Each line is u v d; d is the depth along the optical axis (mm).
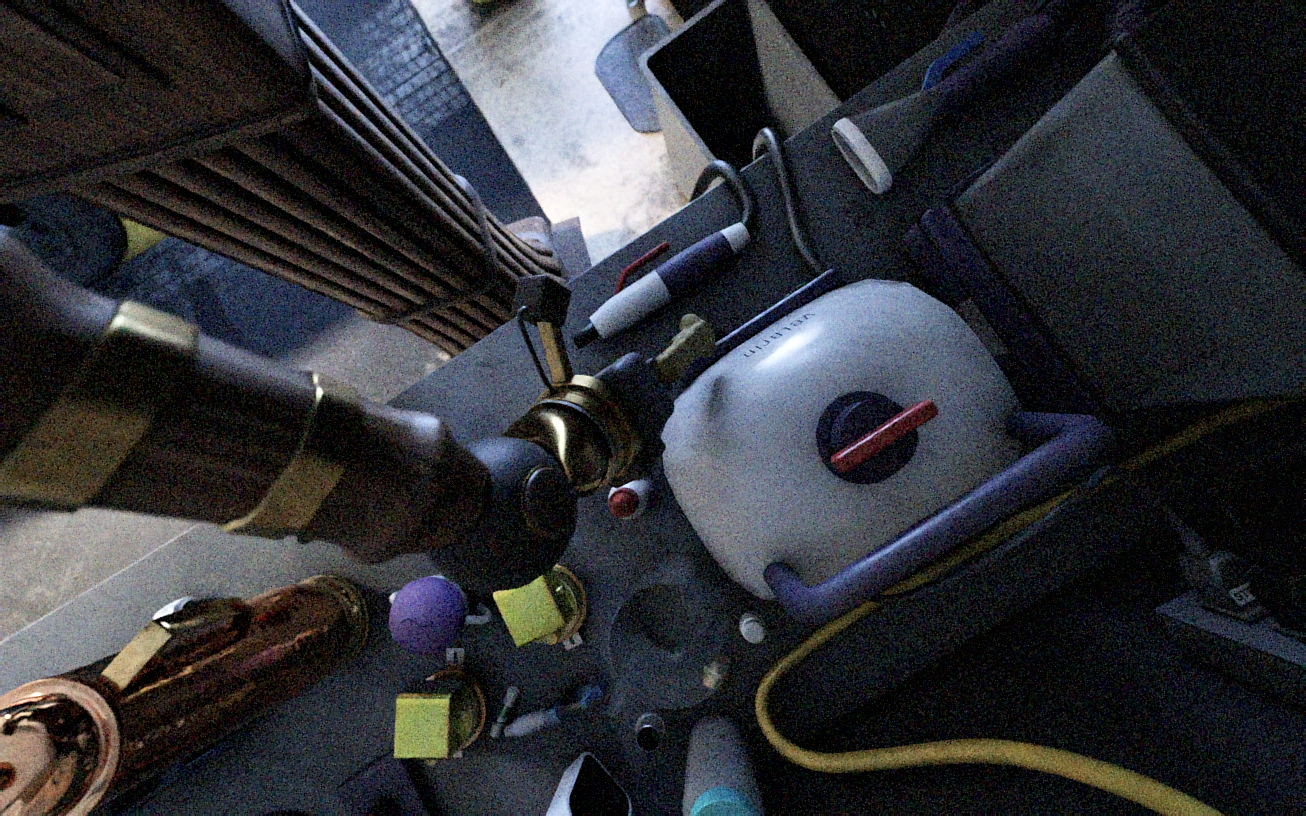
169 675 391
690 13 1478
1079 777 313
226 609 411
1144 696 393
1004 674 484
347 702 578
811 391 356
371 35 1617
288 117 412
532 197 1543
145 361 124
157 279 1621
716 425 374
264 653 454
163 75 358
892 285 403
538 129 1560
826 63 1058
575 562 567
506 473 208
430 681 530
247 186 487
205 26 336
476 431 586
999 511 279
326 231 583
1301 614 322
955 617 533
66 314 118
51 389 113
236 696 427
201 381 132
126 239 1578
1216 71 272
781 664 530
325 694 580
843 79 1038
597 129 1545
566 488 225
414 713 500
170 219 505
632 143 1533
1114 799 342
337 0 1632
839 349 359
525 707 562
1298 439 520
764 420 358
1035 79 560
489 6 1596
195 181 467
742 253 574
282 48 382
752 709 543
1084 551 527
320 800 573
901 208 564
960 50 545
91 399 116
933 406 301
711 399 381
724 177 571
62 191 460
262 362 154
